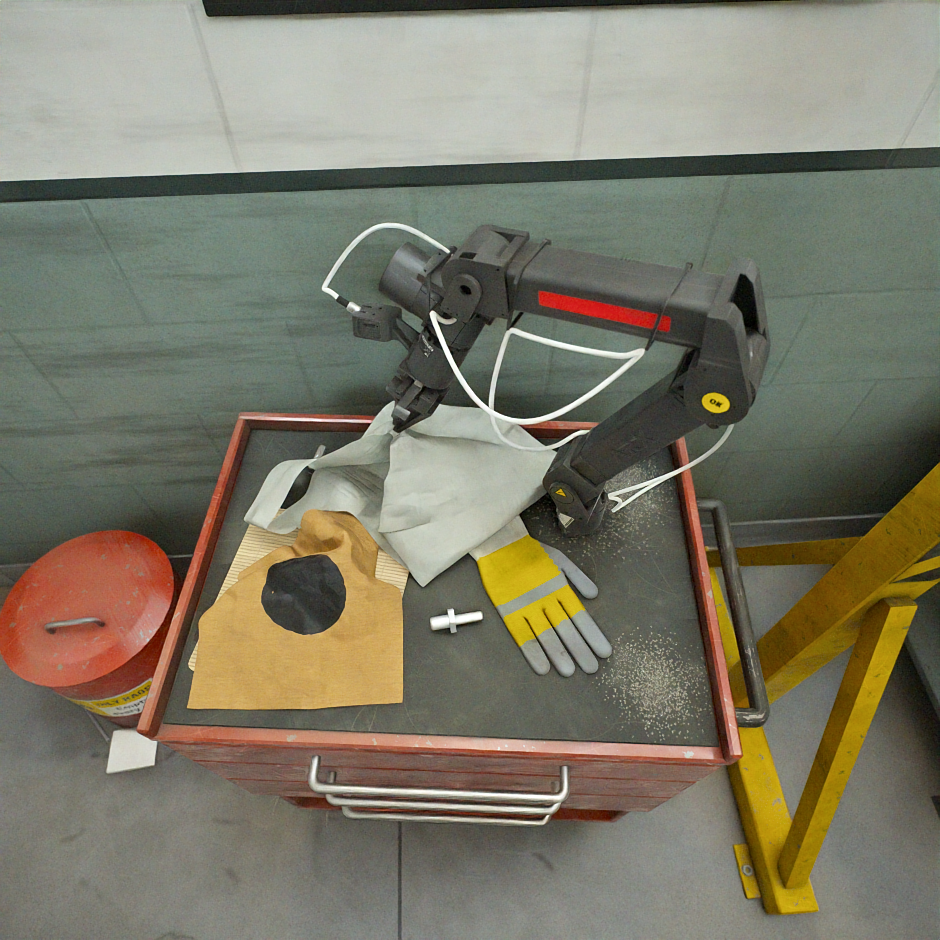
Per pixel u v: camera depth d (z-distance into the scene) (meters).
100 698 1.277
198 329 1.071
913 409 1.380
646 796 0.929
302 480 0.929
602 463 0.730
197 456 1.352
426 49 0.750
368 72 0.766
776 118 0.843
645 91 0.805
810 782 1.167
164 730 0.736
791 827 1.245
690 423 0.620
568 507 0.803
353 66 0.760
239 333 1.084
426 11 0.719
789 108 0.834
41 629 1.230
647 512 0.897
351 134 0.825
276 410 1.249
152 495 1.459
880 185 0.934
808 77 0.804
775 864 1.315
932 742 1.534
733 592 0.904
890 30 0.766
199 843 1.415
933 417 1.408
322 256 0.971
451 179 0.883
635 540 0.872
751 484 1.588
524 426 0.956
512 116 0.819
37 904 1.352
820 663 1.191
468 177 0.883
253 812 1.450
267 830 1.430
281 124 0.809
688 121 0.839
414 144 0.840
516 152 0.858
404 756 0.757
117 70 0.747
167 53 0.736
